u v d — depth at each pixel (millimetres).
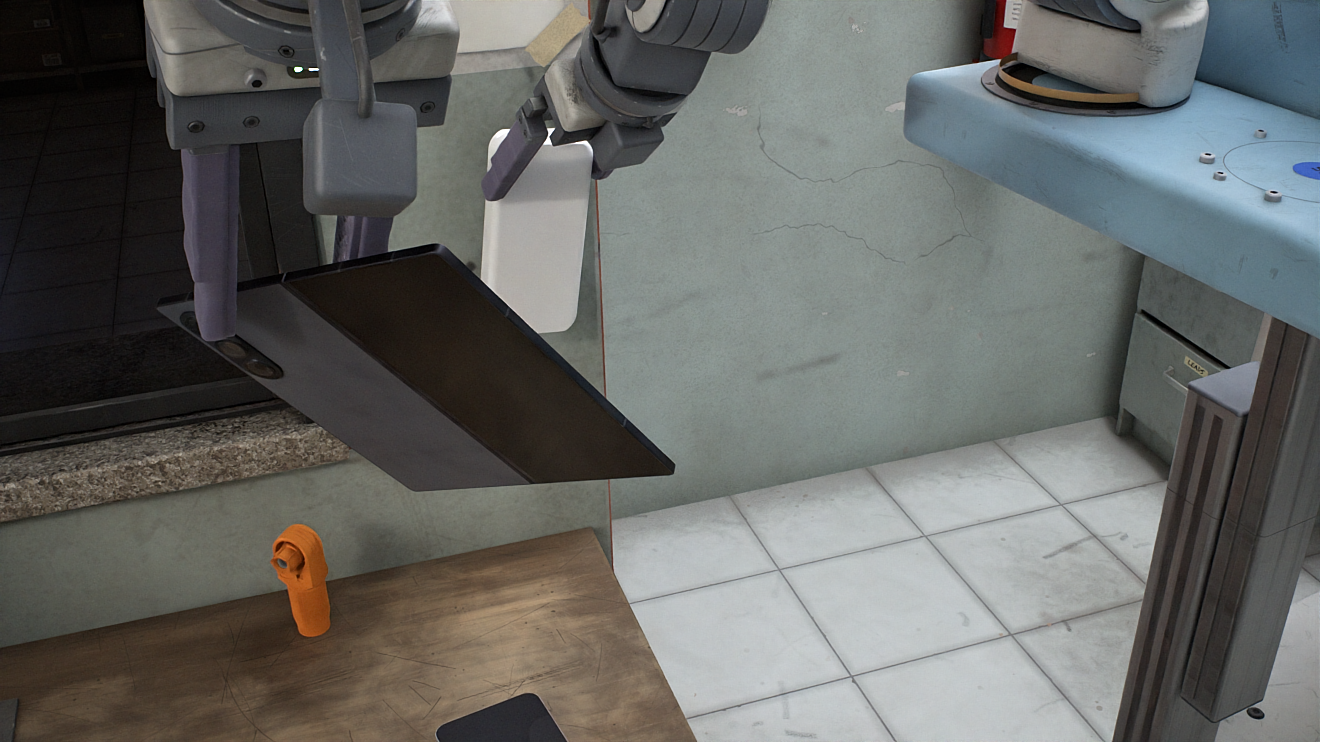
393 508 1026
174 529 971
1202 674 1079
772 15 2249
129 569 974
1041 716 2132
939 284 2640
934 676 2221
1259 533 988
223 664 948
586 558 1057
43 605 964
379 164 295
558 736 865
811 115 2365
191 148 373
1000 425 2878
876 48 2345
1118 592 2413
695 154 2325
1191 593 1065
